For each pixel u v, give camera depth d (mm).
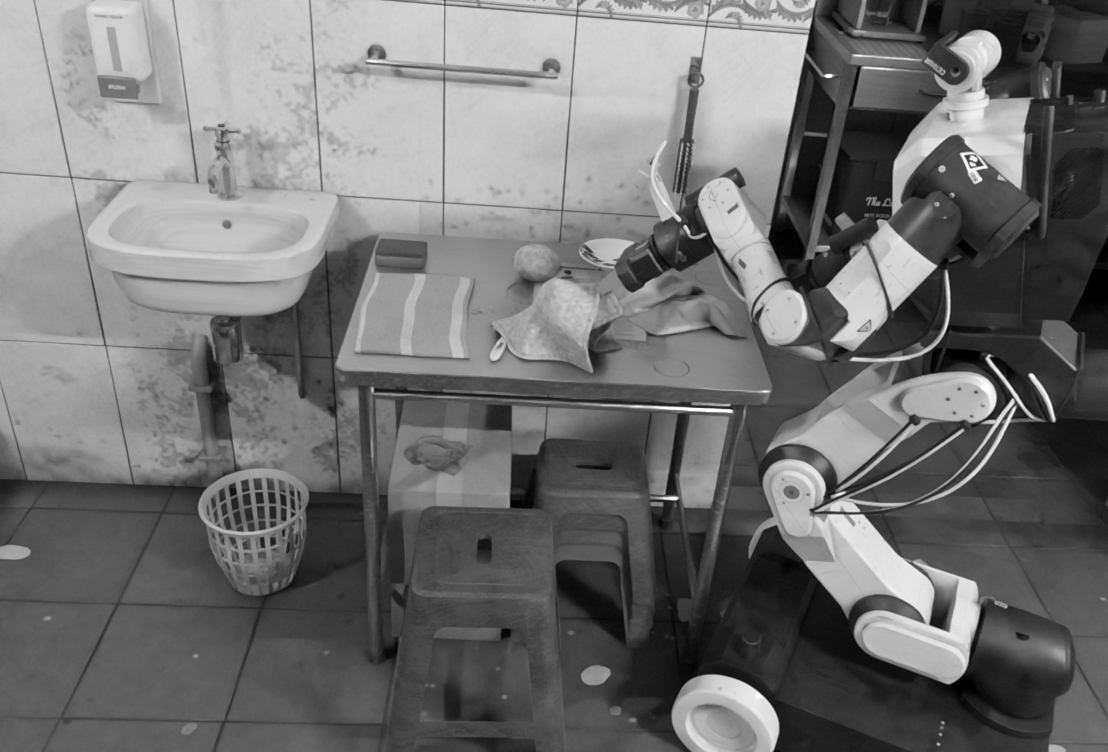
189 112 2003
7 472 2464
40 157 2042
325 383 2359
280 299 1909
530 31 1942
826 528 1846
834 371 3260
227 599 2207
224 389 2359
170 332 2271
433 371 1682
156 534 2359
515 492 2325
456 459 1984
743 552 2482
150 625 2128
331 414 2407
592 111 2031
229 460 2470
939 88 3353
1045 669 1811
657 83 2006
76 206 2103
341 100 2001
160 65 1952
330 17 1915
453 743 1945
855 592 1914
